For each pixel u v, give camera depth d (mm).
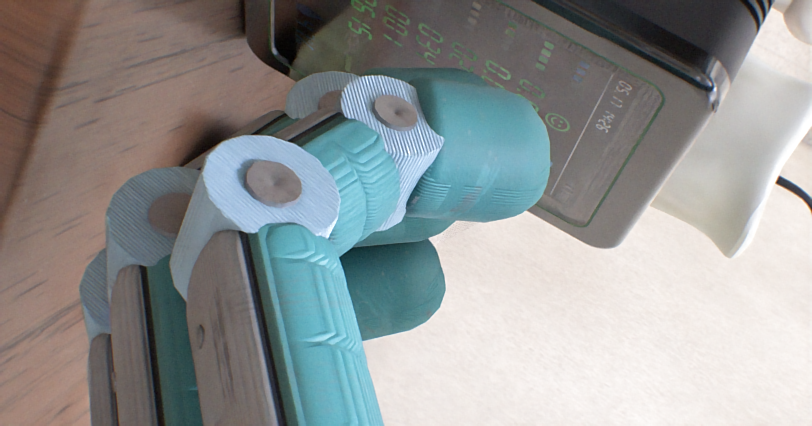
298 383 96
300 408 94
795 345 691
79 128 181
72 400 250
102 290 145
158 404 113
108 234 127
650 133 184
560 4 170
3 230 176
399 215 131
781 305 747
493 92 133
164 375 115
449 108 127
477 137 128
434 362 472
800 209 1011
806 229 957
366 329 176
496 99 131
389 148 121
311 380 96
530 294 578
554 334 549
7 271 184
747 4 175
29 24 162
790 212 984
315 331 100
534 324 549
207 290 104
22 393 219
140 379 116
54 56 164
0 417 215
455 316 518
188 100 220
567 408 489
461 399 456
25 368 214
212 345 101
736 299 717
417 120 126
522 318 549
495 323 531
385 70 151
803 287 805
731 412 563
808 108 265
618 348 569
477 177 128
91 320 143
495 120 129
